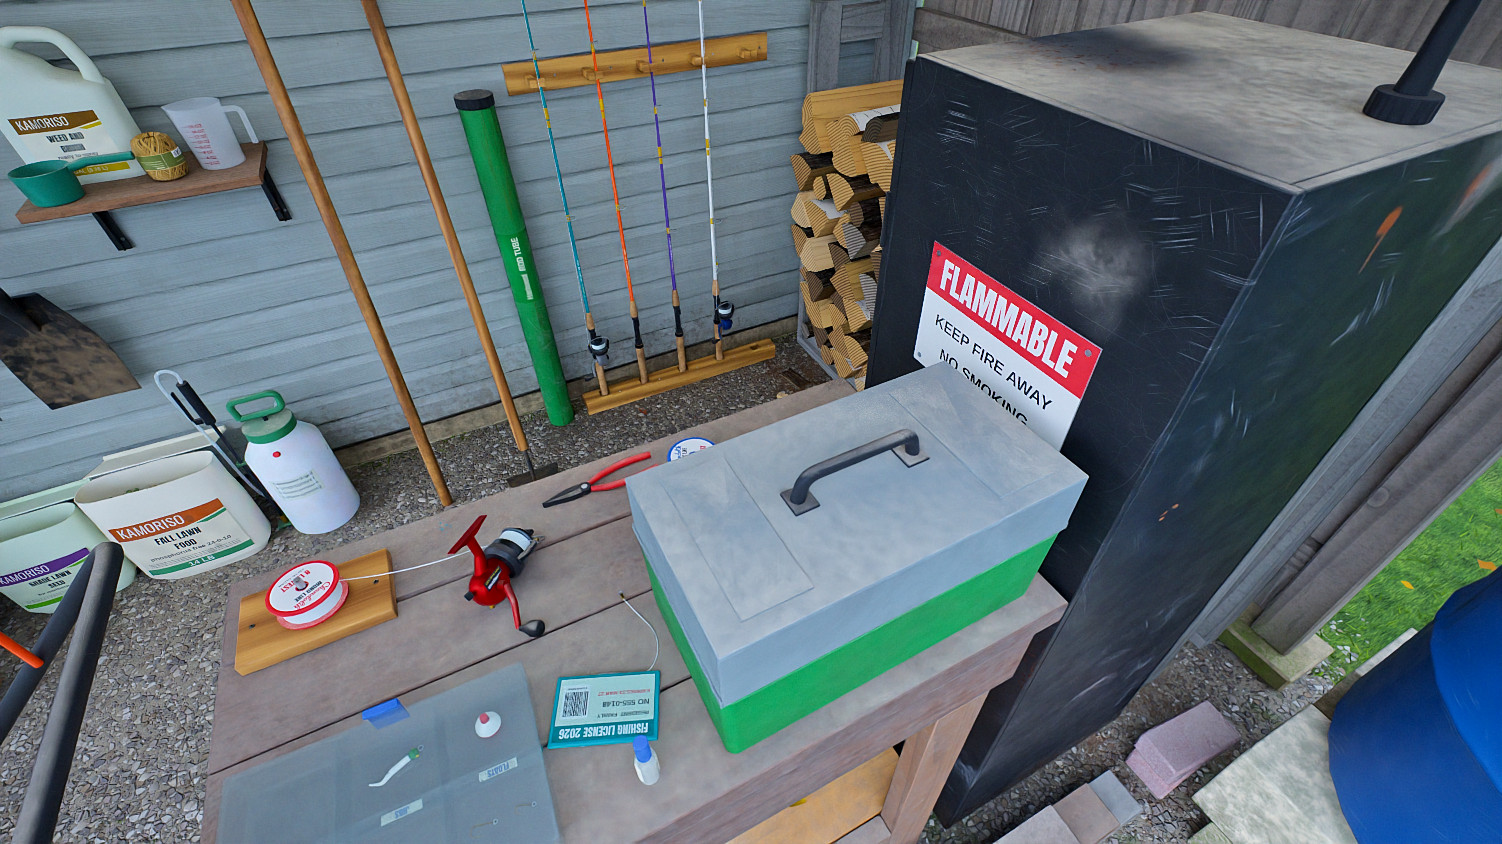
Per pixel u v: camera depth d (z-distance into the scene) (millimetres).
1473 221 659
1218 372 588
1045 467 663
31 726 1535
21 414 1644
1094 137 586
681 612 606
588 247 2072
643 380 2386
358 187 1687
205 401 1826
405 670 729
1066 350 687
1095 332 650
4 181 1393
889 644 670
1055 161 630
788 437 701
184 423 1831
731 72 1951
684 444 950
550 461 2171
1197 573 1026
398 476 2125
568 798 632
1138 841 1348
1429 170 540
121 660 1657
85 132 1295
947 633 739
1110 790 1385
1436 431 1184
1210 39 801
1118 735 1505
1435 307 772
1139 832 1360
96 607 639
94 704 1573
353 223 1734
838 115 2003
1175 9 1420
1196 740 1386
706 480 653
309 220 1680
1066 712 1208
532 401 2333
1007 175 688
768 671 568
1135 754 1423
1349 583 1396
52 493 1754
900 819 1120
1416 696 913
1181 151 525
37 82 1230
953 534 603
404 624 772
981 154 711
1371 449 1190
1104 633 978
